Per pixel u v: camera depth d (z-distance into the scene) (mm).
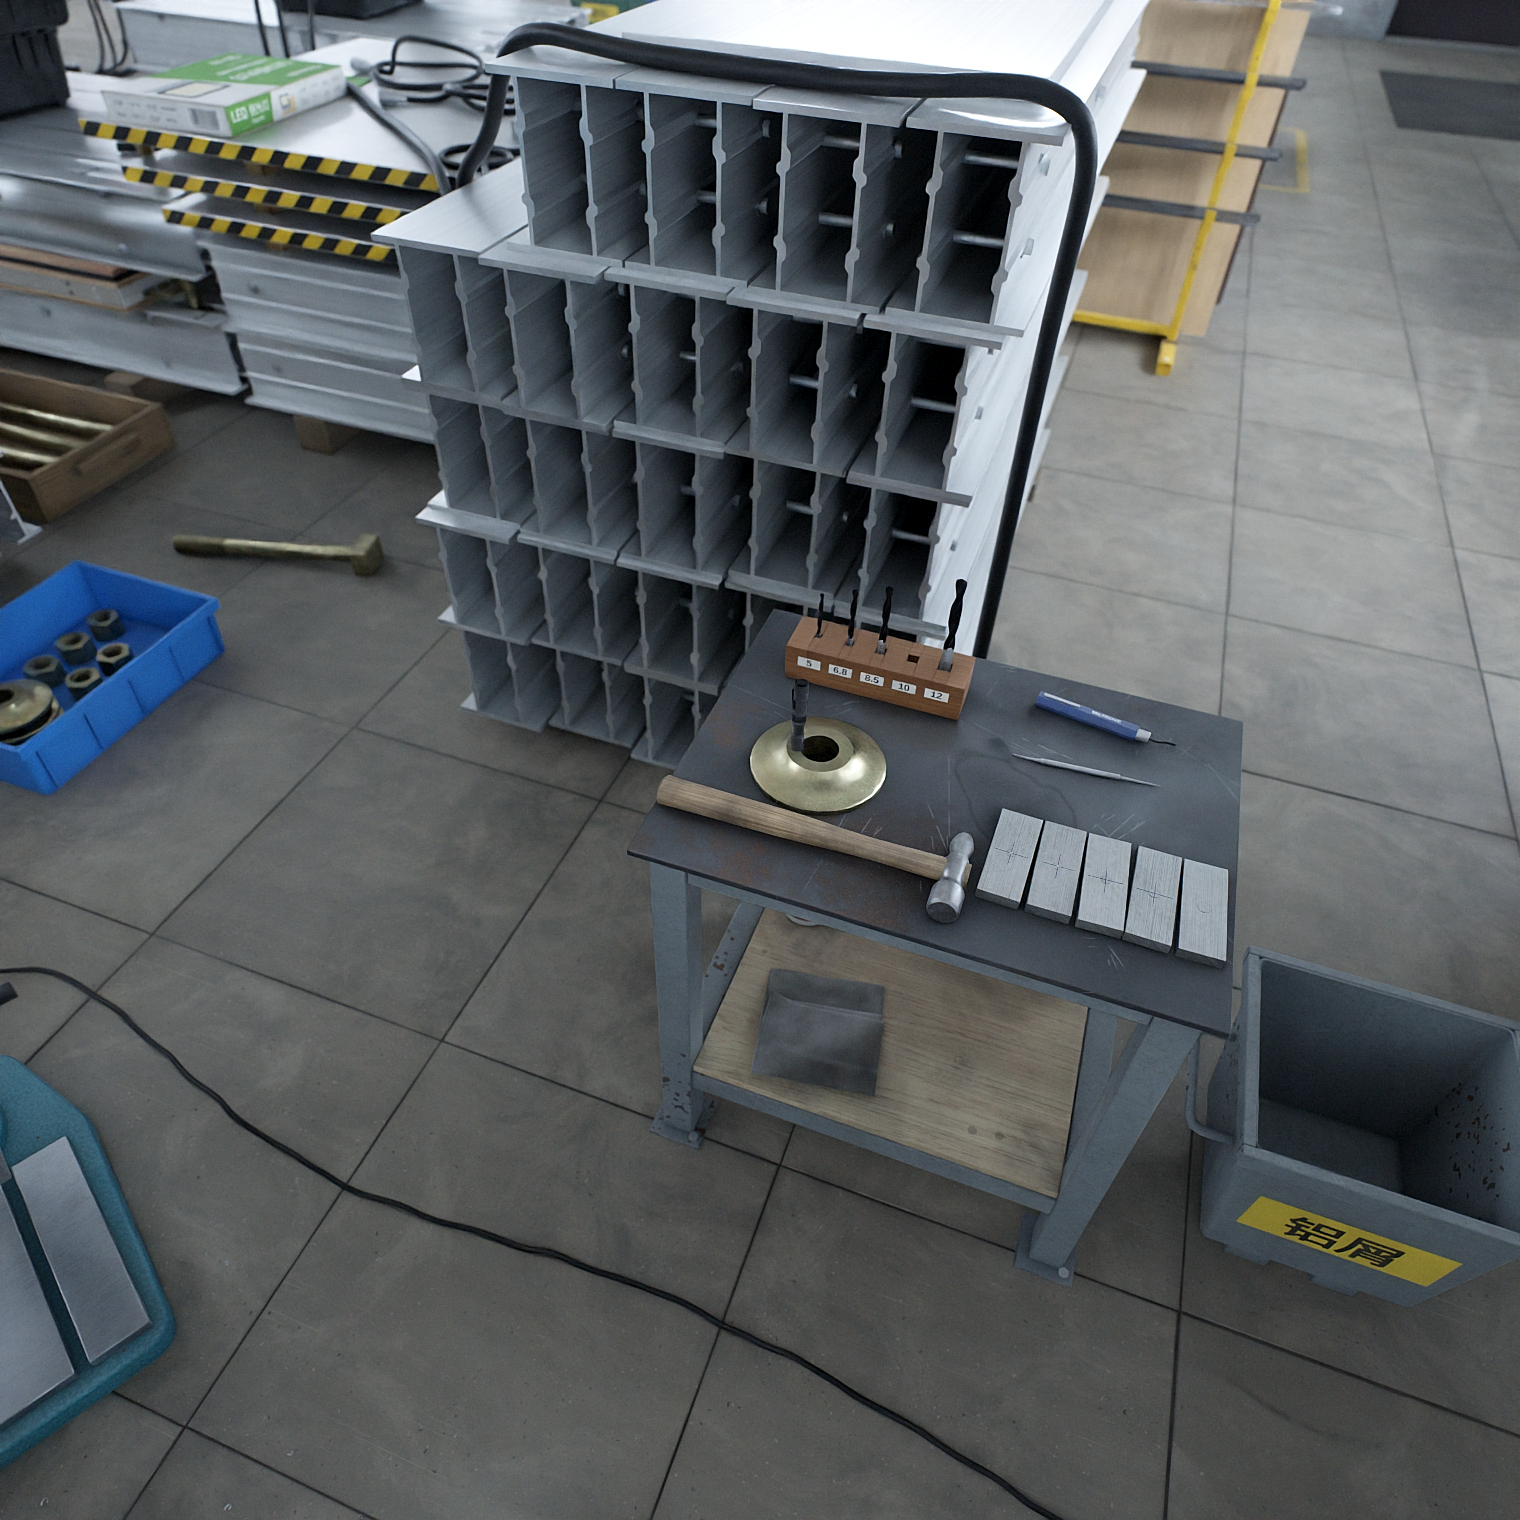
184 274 2491
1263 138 2871
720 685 1657
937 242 1198
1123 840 1026
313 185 2215
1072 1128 1237
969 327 1195
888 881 979
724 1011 1323
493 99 1347
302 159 2125
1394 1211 1046
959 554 1573
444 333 1490
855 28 1289
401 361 2400
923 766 1092
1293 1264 1225
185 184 2256
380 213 2143
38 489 2321
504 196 1488
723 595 1664
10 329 2845
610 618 1669
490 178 1547
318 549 2272
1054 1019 1330
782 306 1228
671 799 1022
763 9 1364
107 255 2564
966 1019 1326
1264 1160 1068
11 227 2614
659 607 1653
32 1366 1121
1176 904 970
